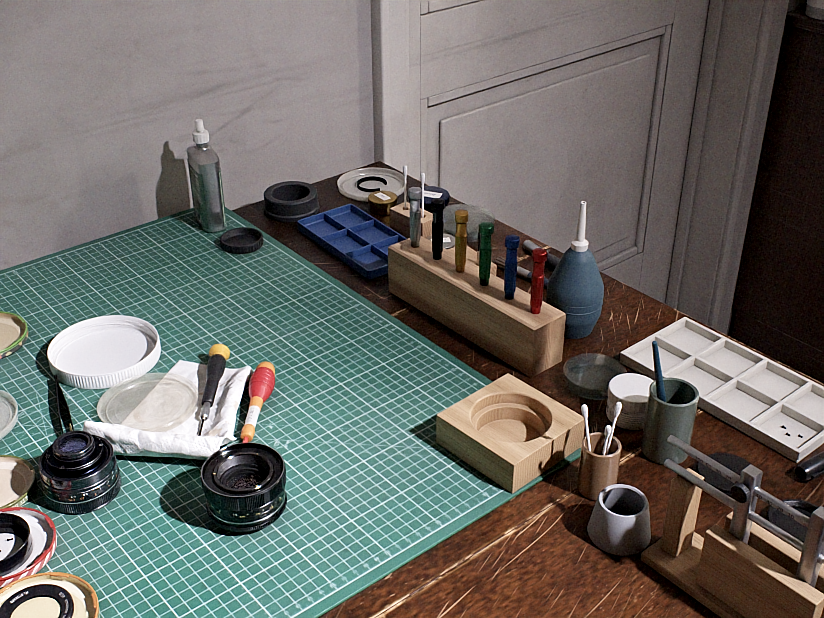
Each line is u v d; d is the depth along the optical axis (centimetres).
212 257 115.8
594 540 78.1
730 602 71.8
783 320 223.4
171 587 74.4
